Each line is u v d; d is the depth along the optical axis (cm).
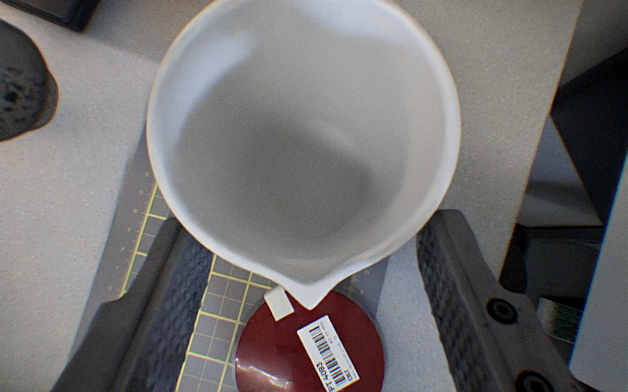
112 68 23.4
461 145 22.8
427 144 11.3
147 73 23.4
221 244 9.5
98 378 6.8
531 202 78.5
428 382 21.1
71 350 21.1
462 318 7.9
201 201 11.3
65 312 21.6
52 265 21.9
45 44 23.6
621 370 15.5
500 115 23.1
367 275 21.6
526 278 74.6
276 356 19.6
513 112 23.1
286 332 19.7
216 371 21.0
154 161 9.7
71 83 23.3
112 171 22.6
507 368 6.7
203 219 10.1
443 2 24.0
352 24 11.7
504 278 74.6
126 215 22.1
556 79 23.4
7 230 22.2
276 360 19.6
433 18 23.9
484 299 7.8
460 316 8.0
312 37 12.9
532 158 22.8
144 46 23.6
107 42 23.7
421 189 10.6
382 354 19.6
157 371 7.9
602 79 32.8
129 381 6.9
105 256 21.8
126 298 8.3
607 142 29.3
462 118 23.1
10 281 21.8
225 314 21.4
